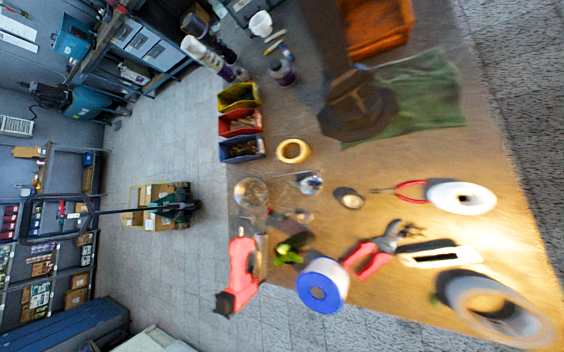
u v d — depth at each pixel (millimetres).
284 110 589
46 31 2265
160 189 2004
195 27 581
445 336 911
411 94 406
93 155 3793
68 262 3551
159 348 1876
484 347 839
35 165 3416
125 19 1720
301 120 550
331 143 492
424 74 397
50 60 2715
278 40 639
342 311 1171
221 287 1757
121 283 2926
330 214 471
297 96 568
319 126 505
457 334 889
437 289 347
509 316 297
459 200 345
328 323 1207
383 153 423
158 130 2872
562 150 788
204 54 594
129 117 3619
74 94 3073
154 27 1846
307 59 565
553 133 807
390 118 414
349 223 444
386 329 1040
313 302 369
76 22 2021
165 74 2574
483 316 312
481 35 973
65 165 3750
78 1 1923
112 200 3575
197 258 1998
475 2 1002
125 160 3461
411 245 375
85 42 2064
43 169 3090
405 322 999
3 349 2027
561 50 823
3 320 2868
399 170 402
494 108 914
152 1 1921
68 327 2331
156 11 1941
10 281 2981
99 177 4180
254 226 598
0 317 2637
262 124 628
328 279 359
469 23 1005
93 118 3895
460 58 369
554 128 807
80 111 3442
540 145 822
